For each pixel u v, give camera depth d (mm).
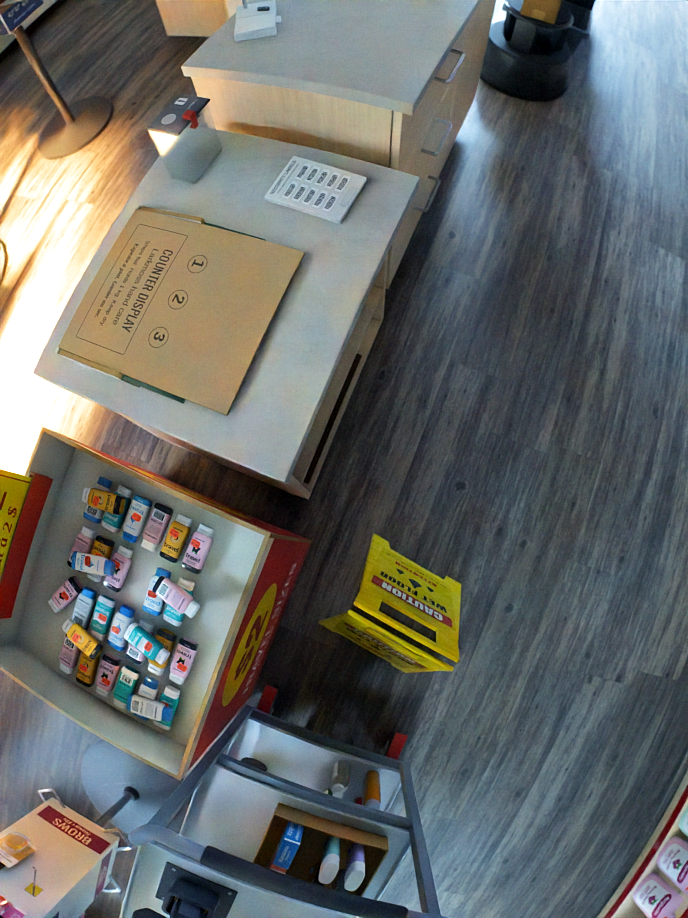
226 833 896
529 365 1648
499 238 1735
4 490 806
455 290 1693
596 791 1385
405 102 792
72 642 928
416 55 820
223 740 1006
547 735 1430
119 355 830
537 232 1744
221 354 831
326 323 857
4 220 1761
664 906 1000
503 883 1314
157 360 829
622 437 1609
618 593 1516
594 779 1395
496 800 1386
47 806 915
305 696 1452
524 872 1323
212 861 465
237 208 900
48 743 1382
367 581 1071
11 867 613
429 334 1662
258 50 823
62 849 784
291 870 877
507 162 1805
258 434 821
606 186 1800
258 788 922
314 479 1455
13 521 857
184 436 819
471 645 1487
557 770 1405
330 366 843
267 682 1458
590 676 1466
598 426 1615
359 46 825
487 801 1386
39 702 1412
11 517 847
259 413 828
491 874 1324
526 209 1763
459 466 1586
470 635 1493
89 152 1821
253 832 899
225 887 557
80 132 1815
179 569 994
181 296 850
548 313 1684
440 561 1533
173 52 1951
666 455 1600
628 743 1418
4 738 1371
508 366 1646
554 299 1694
